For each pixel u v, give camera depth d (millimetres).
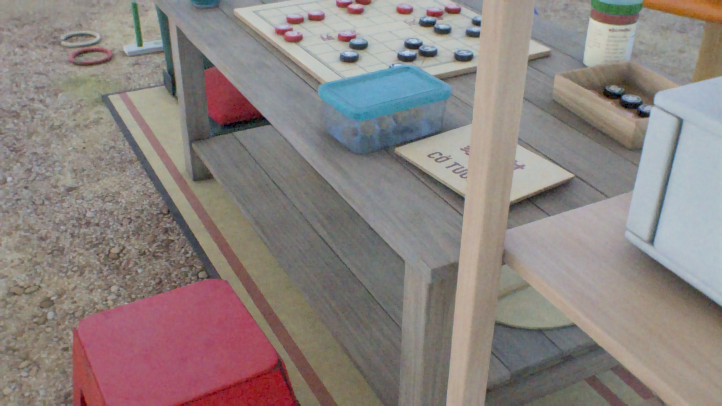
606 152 1165
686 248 751
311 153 1164
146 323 1196
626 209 899
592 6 1394
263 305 1590
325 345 1492
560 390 1398
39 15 3104
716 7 1700
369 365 1282
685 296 765
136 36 2751
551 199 1050
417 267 945
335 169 1114
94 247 1766
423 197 1051
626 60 1349
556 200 1048
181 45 1825
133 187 1990
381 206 1031
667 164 751
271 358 1134
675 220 755
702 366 683
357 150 1163
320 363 1450
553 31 1609
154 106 2387
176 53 1846
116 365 1119
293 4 1701
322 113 1269
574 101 1267
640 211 792
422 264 931
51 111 2362
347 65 1409
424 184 1081
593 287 775
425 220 1004
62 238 1794
